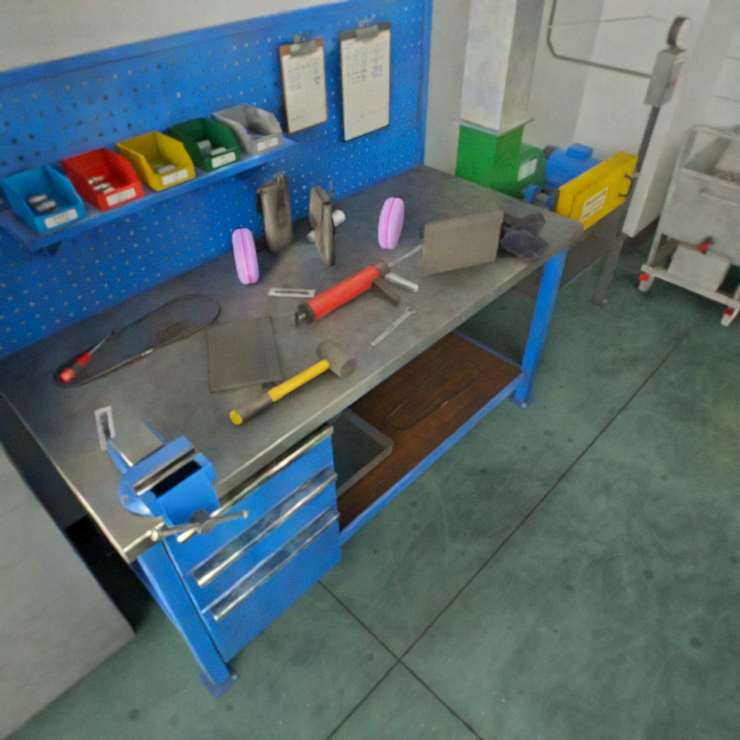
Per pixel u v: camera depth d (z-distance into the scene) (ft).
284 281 5.459
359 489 6.320
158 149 4.722
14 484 3.705
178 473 3.239
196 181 4.506
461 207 6.552
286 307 5.148
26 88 3.881
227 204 5.574
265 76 5.193
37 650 4.591
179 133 4.581
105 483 3.729
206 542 4.048
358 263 5.682
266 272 5.578
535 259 5.665
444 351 8.035
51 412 4.208
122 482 3.665
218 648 4.948
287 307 5.148
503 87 6.418
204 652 4.824
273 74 5.243
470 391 7.440
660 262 9.666
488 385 7.520
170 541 3.745
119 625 5.222
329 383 4.412
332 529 5.449
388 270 5.341
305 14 5.148
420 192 6.848
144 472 3.246
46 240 3.879
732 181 8.827
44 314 4.757
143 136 4.577
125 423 4.122
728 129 10.200
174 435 4.033
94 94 4.219
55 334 4.895
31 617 4.372
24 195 4.142
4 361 4.640
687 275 9.155
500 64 6.302
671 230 9.139
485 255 5.584
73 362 4.483
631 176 7.993
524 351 8.365
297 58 5.245
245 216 5.804
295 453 4.135
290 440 4.086
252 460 3.872
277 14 4.957
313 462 4.594
